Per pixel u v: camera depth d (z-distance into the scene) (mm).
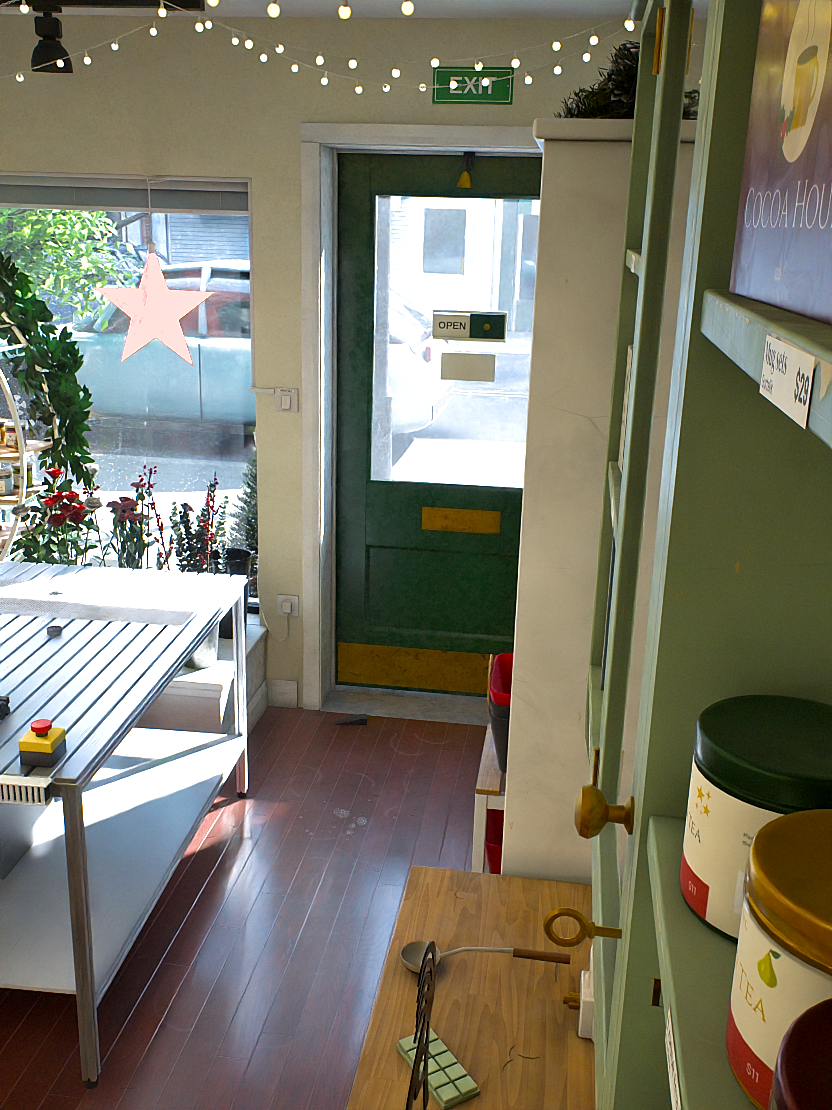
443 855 3269
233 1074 2418
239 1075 2416
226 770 3295
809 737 474
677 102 841
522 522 1548
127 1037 2518
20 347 3761
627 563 953
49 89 3691
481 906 1603
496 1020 1376
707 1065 402
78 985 2291
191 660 3723
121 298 3764
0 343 8651
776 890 363
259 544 4060
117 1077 2402
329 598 4237
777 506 516
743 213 436
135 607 3067
